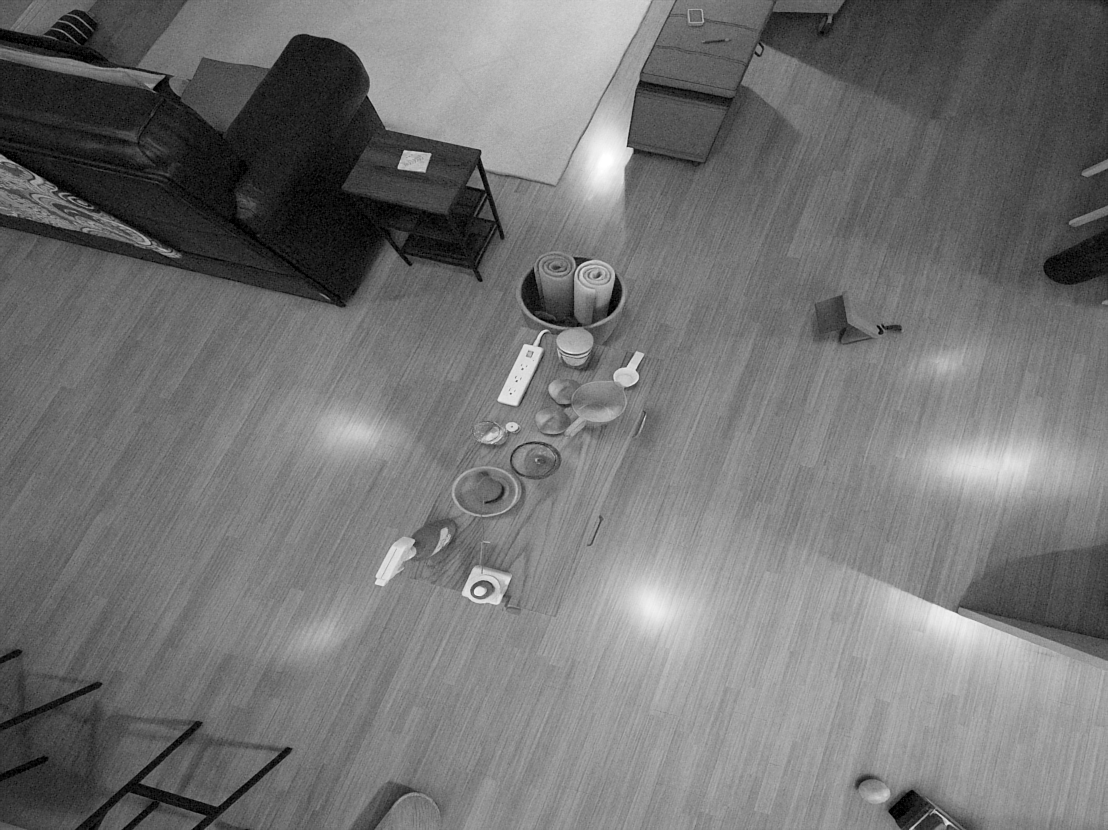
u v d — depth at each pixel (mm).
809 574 1581
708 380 1721
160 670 1536
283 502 1643
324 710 1508
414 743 1487
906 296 1783
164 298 1804
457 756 1478
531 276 1478
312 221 1408
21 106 927
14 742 1496
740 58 1501
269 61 2018
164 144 954
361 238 1661
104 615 1571
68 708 1515
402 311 1785
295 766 1476
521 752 1479
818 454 1663
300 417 1704
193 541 1618
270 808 1453
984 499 1627
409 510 1634
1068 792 1446
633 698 1508
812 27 2040
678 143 1768
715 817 1439
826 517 1619
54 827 1447
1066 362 1725
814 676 1518
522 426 923
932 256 1815
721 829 1433
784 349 1743
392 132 1352
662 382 1721
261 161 1164
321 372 1739
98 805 1458
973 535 1603
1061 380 1711
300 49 1220
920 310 1771
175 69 2013
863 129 1934
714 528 1614
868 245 1827
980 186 1876
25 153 997
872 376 1720
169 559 1607
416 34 2041
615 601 1568
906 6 2059
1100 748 1470
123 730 1501
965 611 1520
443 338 1762
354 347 1757
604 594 1573
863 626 1547
